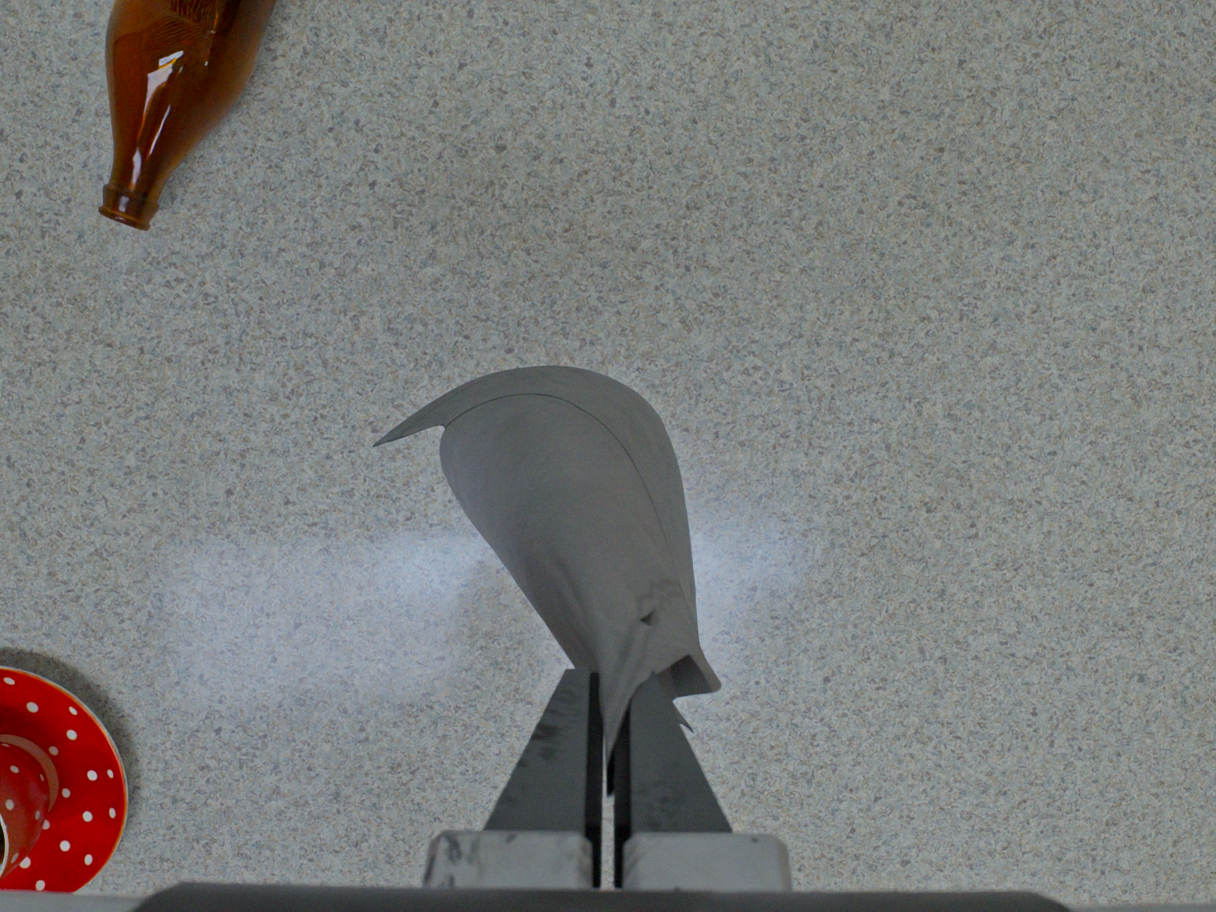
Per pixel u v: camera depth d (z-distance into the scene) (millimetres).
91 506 527
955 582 563
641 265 528
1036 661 573
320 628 544
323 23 501
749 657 561
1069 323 546
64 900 74
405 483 536
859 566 558
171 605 537
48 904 74
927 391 546
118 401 520
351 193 513
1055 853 591
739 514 549
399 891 63
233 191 509
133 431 523
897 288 538
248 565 537
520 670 554
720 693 563
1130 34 526
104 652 538
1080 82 528
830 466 549
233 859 559
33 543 528
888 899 62
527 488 185
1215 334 552
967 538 560
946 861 587
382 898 61
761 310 535
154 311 515
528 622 551
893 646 566
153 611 537
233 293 516
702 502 547
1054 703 577
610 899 62
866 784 576
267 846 559
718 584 554
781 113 521
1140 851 594
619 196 522
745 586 555
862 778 576
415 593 544
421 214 517
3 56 493
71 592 533
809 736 570
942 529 558
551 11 507
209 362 521
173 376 520
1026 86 527
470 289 524
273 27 499
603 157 519
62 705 526
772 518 551
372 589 543
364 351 525
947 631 566
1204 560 571
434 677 552
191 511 531
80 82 497
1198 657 579
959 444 552
